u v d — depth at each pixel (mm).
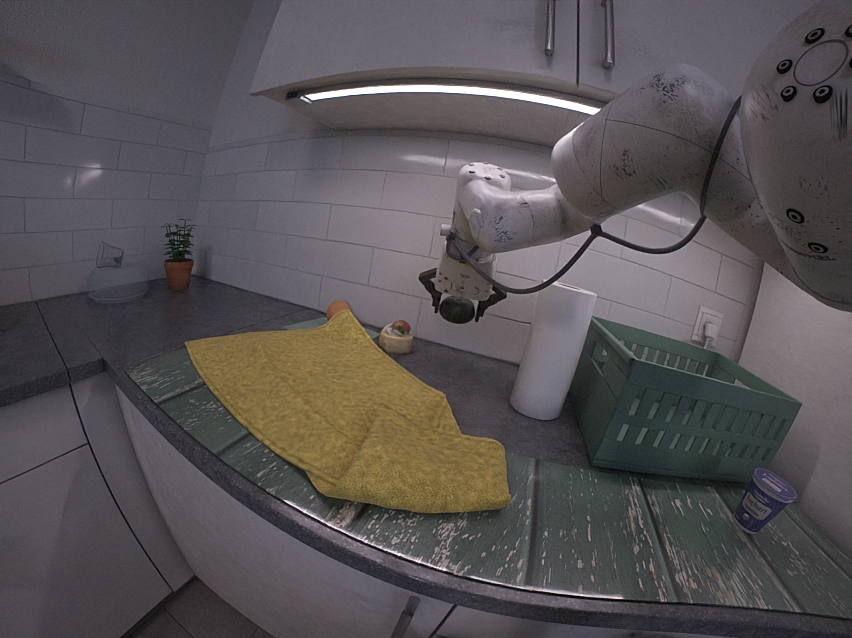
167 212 907
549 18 260
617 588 178
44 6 251
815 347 275
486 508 283
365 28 370
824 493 194
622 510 285
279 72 436
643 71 261
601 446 374
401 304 825
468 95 461
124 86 531
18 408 227
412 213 771
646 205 576
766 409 272
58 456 290
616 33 256
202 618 528
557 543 246
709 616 126
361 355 650
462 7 316
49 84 340
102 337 436
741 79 202
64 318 444
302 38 406
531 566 219
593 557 221
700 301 565
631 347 597
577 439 454
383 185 778
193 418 332
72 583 266
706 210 166
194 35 653
